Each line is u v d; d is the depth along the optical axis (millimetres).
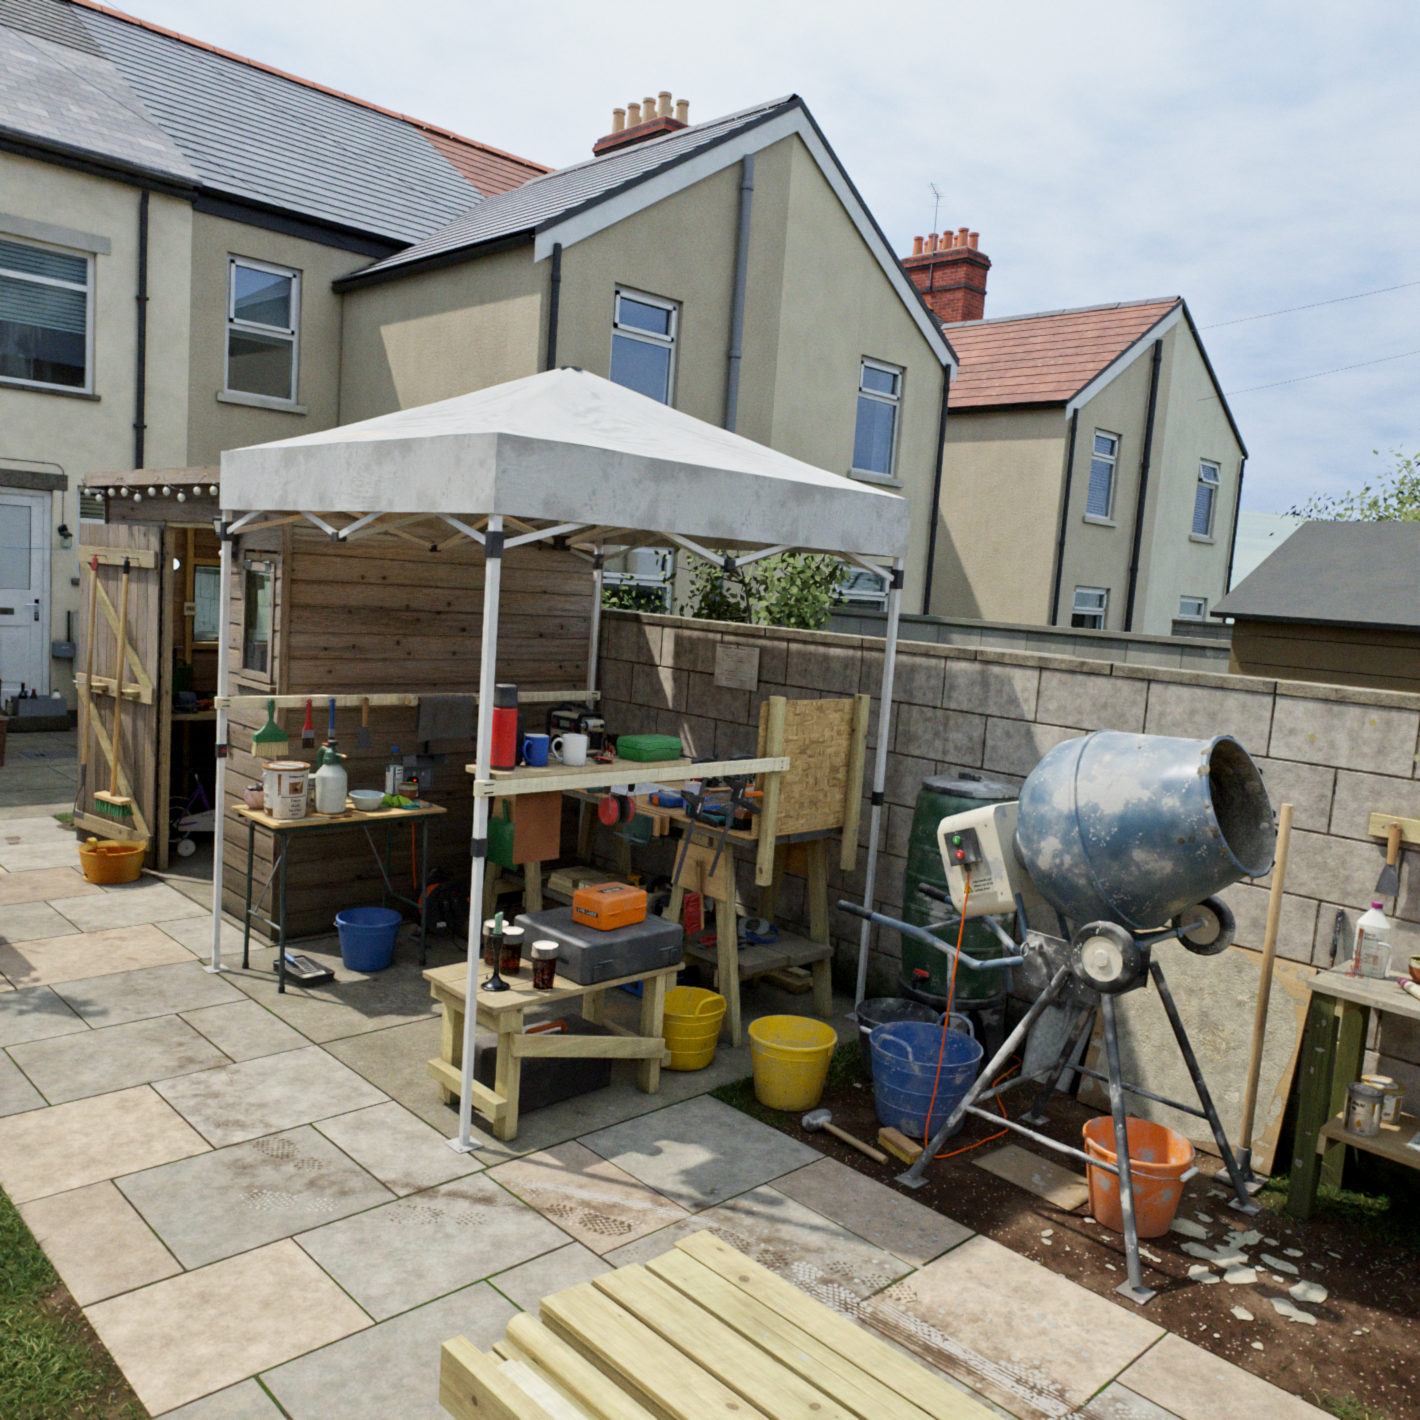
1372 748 3856
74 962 5108
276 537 5419
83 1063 4140
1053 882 3441
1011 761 4815
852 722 4884
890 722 5248
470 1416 2259
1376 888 3826
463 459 3608
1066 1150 3406
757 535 4277
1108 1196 3500
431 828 6063
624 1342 2393
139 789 6640
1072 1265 3316
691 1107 4134
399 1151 3679
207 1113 3838
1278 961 4066
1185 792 3242
